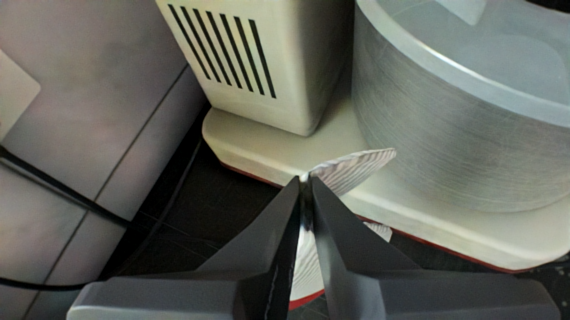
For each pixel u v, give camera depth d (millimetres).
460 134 196
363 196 320
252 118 363
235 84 313
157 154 440
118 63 336
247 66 278
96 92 323
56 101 286
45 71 266
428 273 59
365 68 245
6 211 270
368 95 260
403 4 353
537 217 284
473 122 181
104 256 406
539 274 335
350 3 324
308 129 343
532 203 245
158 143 435
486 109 167
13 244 284
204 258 400
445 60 157
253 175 407
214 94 351
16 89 240
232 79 307
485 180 223
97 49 307
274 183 398
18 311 306
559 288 325
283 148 354
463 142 200
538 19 214
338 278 81
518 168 197
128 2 320
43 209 306
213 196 435
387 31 188
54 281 342
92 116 328
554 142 165
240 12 223
